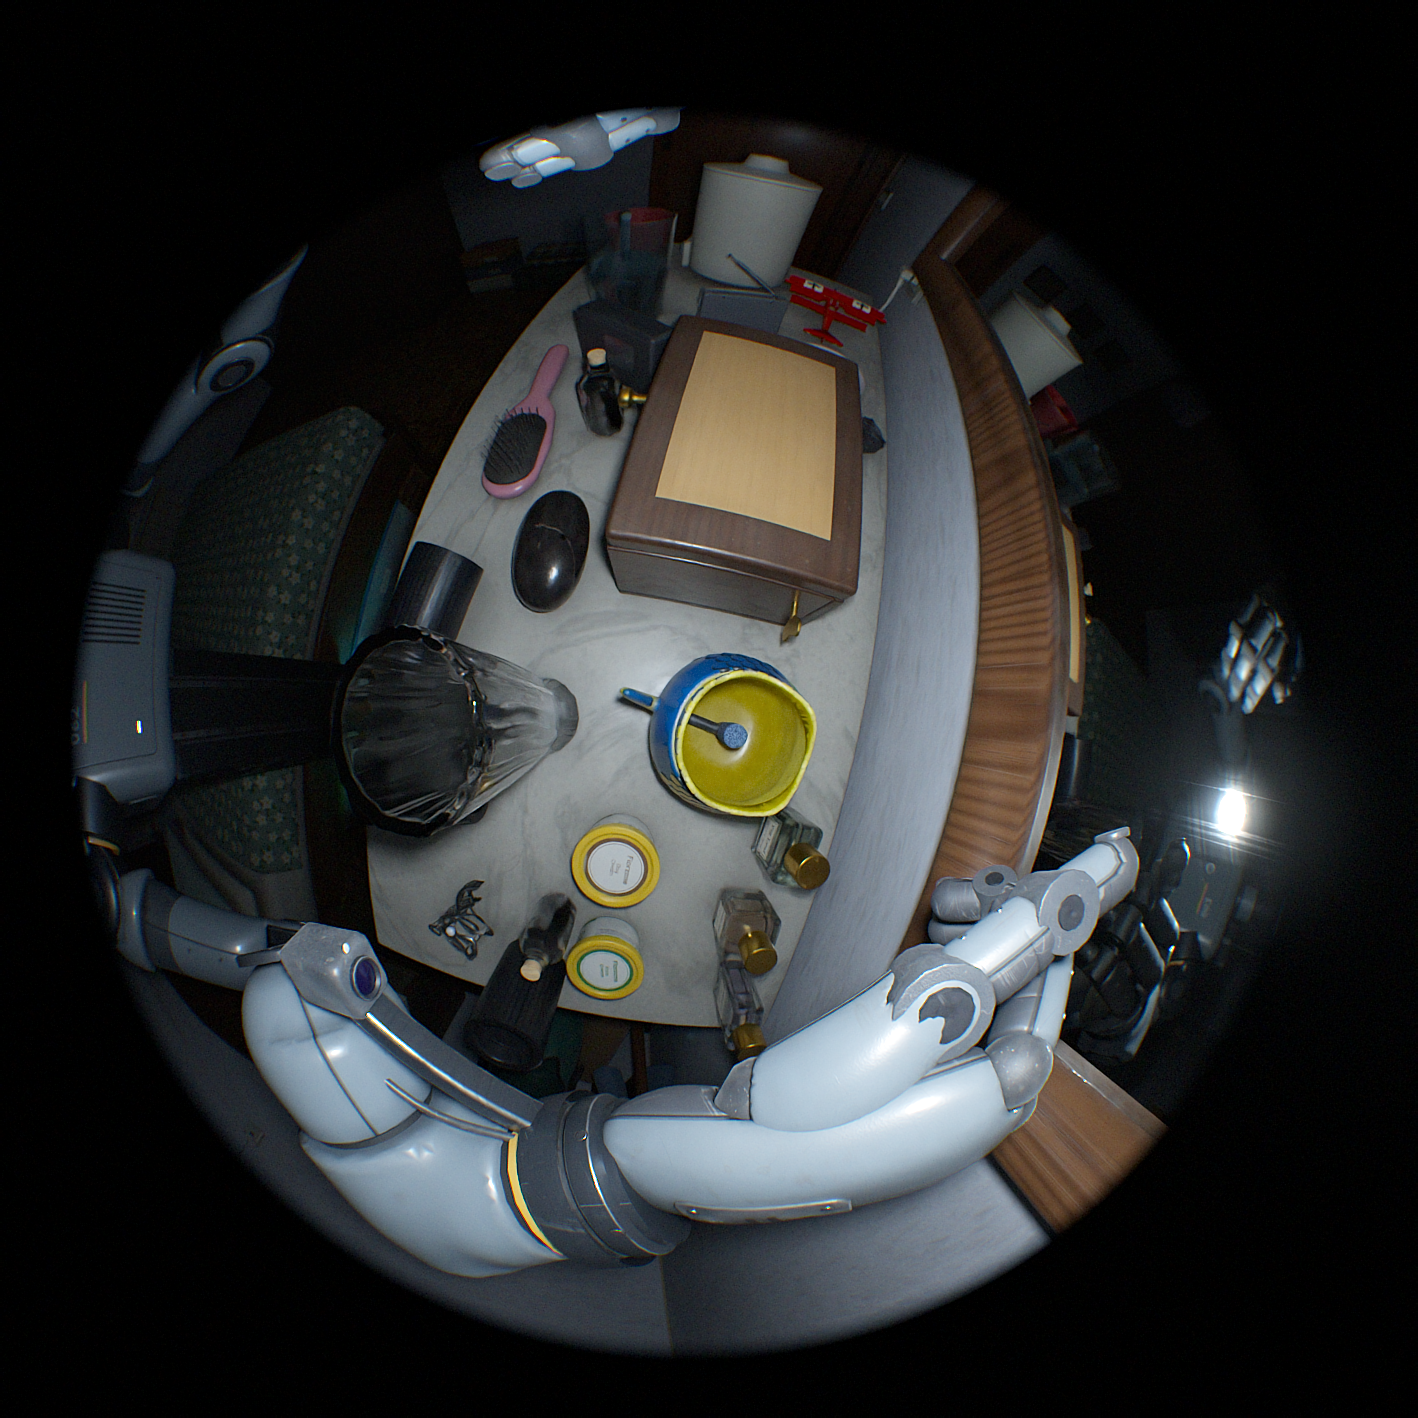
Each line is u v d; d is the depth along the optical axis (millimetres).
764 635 323
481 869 313
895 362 305
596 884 274
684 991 344
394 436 672
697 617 316
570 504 256
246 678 333
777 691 278
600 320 197
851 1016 57
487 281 792
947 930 100
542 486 291
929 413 257
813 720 216
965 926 96
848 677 334
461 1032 899
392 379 902
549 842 318
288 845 612
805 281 231
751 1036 240
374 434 591
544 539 252
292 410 766
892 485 346
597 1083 550
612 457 295
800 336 297
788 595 238
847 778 342
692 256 233
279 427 766
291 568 520
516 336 971
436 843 306
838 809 343
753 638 322
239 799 479
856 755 371
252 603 468
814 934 360
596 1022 766
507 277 806
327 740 553
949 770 232
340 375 810
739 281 261
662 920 334
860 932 285
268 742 381
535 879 319
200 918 88
